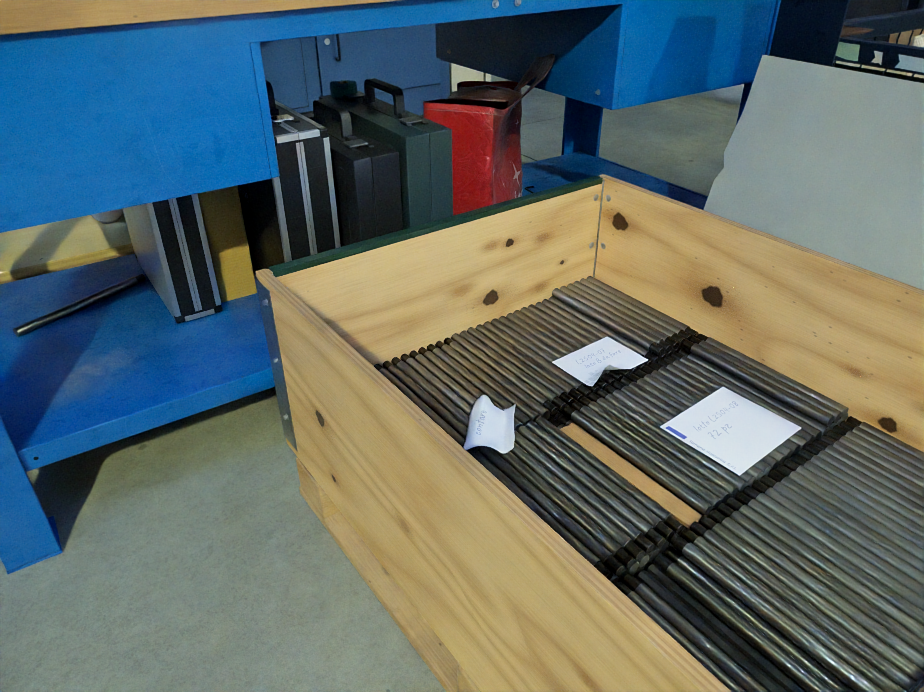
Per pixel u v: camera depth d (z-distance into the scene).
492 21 1.758
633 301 1.488
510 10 1.267
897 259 1.264
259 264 1.583
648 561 0.966
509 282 1.448
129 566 1.224
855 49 1.302
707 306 1.364
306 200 1.364
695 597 0.910
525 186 2.174
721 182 1.538
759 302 1.265
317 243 1.421
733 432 1.142
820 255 1.149
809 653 0.821
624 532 0.974
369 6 1.123
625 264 1.508
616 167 2.320
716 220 1.284
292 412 1.208
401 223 1.458
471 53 1.872
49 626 1.124
